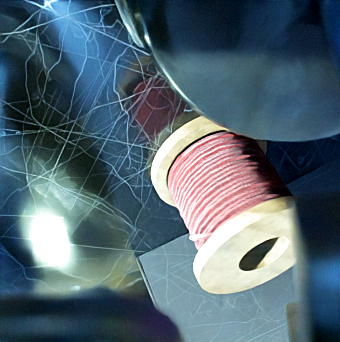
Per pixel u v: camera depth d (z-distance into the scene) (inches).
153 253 10.31
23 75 6.00
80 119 6.95
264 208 6.45
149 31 4.18
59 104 6.59
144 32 4.18
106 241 9.52
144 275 10.02
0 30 5.37
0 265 8.83
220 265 6.95
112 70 6.51
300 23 4.74
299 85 5.47
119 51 6.32
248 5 4.34
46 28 5.62
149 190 8.81
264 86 5.27
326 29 3.57
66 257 9.43
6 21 5.32
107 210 8.79
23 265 9.11
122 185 8.42
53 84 6.30
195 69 4.72
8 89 6.06
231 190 7.07
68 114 6.79
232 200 6.94
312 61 5.24
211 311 9.10
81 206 8.43
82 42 5.98
